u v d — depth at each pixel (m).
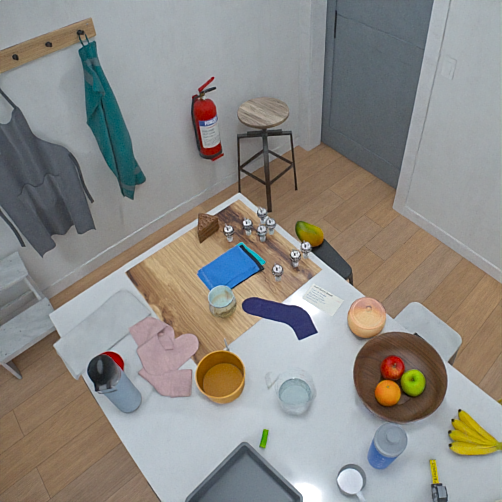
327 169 3.347
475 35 1.964
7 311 2.151
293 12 2.726
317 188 3.194
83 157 2.166
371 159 3.228
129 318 1.383
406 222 2.982
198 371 1.214
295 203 3.078
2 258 2.068
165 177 2.690
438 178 2.627
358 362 1.235
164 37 2.152
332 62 3.001
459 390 1.255
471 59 2.049
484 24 1.899
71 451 1.838
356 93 3.004
